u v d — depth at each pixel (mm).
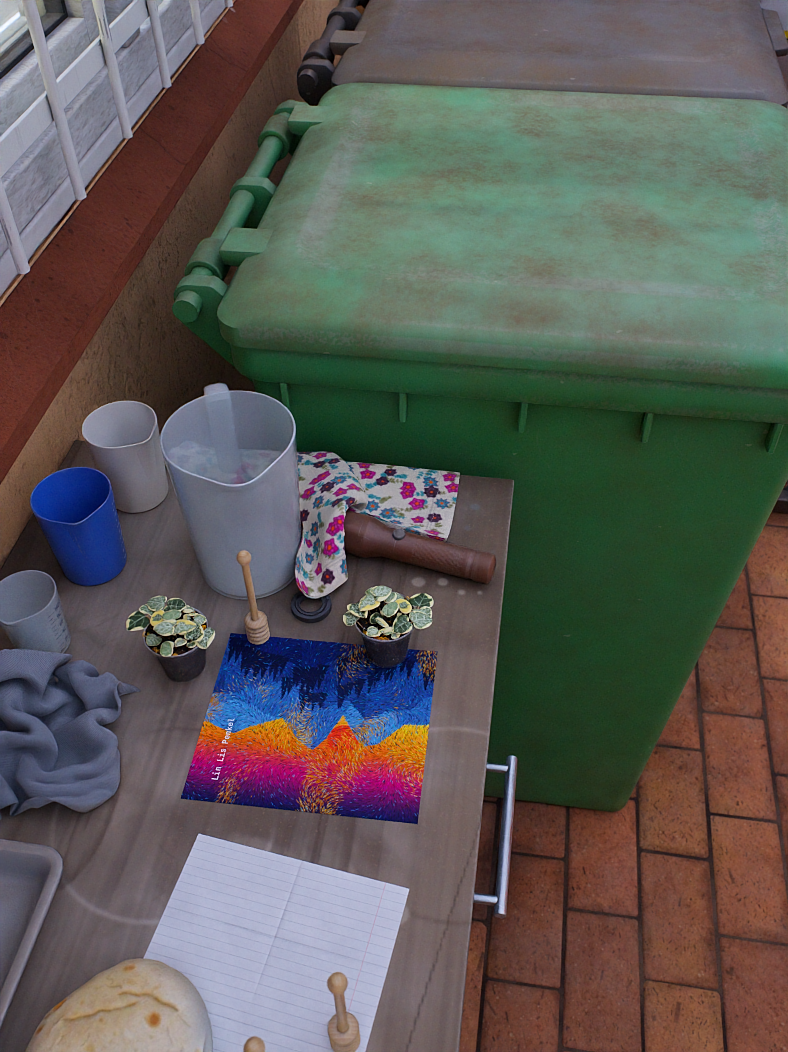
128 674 851
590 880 1588
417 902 707
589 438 1018
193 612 830
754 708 1811
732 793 1691
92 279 993
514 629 1298
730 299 924
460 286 949
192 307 998
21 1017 657
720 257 983
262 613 862
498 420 1018
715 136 1174
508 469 1071
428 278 958
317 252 1003
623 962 1497
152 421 968
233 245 1025
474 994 1468
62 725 804
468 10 1489
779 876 1588
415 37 1415
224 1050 640
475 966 1497
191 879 721
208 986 668
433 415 1026
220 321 968
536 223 1036
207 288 1001
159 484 981
